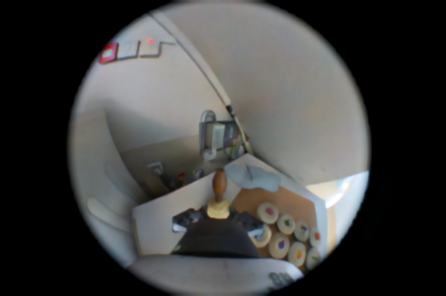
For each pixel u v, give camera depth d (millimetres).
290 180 281
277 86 211
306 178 510
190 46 202
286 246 68
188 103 389
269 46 102
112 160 145
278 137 472
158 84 249
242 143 789
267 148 742
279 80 185
